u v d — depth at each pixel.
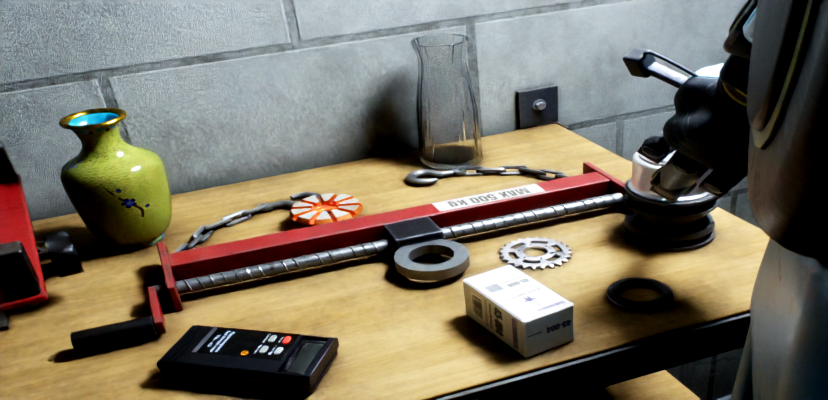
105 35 0.967
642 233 0.864
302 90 1.085
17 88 0.964
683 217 0.834
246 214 0.997
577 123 1.265
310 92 1.090
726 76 0.589
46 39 0.947
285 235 0.890
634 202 0.858
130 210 0.896
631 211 0.903
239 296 0.836
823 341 0.117
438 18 1.099
